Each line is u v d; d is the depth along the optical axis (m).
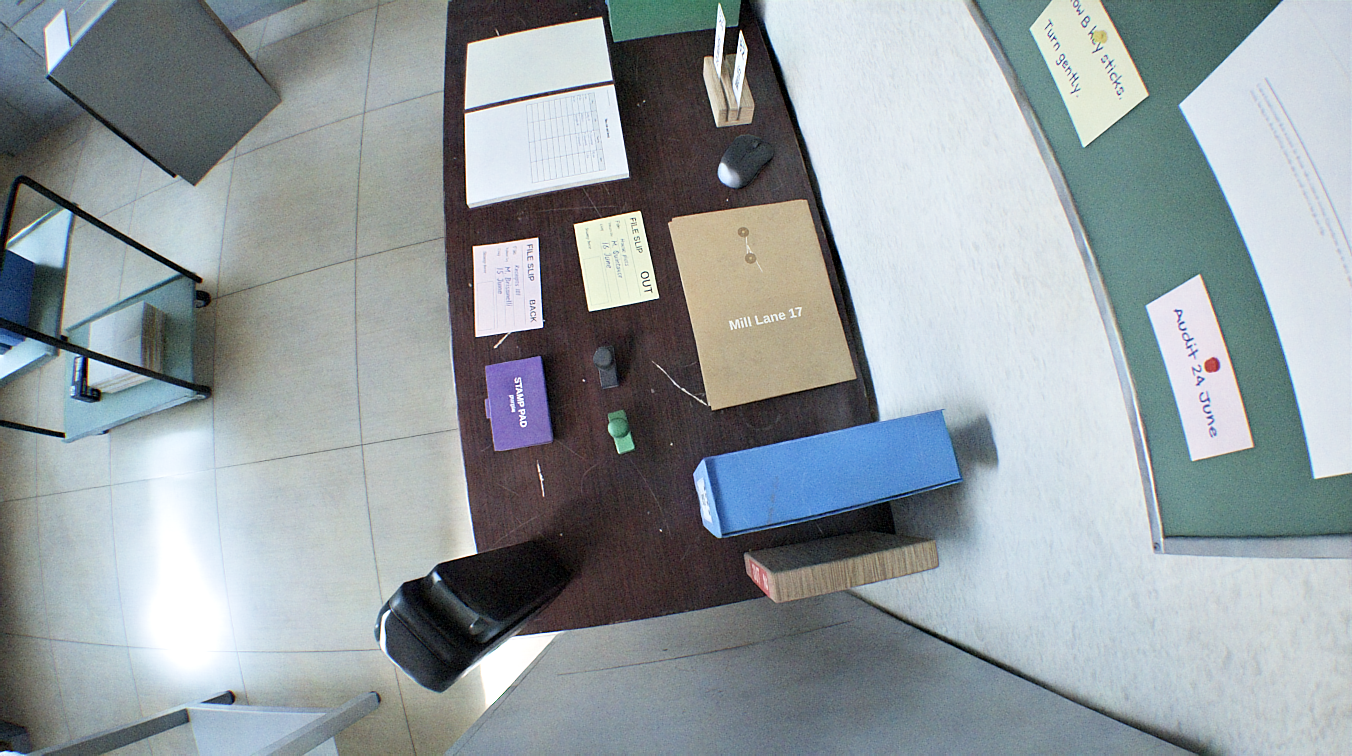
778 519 0.502
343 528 1.511
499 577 0.544
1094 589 0.391
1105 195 0.315
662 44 0.980
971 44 0.430
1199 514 0.267
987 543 0.571
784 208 0.901
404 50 1.879
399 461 1.558
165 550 1.465
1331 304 0.165
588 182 0.905
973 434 0.579
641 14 0.924
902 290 0.699
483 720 0.667
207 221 1.723
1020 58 0.360
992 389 0.528
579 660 0.940
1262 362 0.214
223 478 1.528
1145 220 0.285
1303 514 0.189
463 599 0.434
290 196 1.741
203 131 1.626
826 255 0.892
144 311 1.379
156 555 1.458
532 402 0.820
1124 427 0.348
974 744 0.382
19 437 1.516
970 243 0.521
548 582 0.659
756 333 0.856
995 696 0.460
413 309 1.655
